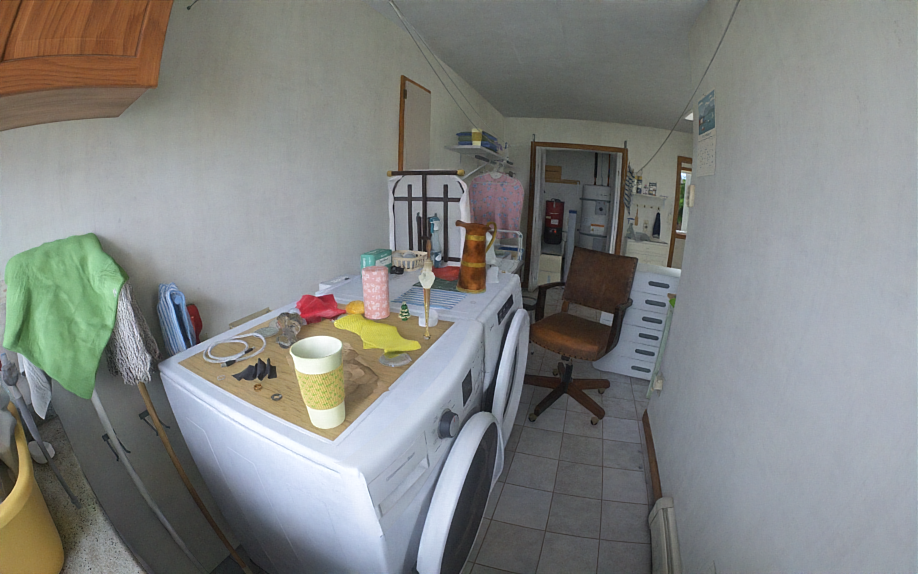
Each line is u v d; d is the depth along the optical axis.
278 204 1.223
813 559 0.277
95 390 0.529
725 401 0.957
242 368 0.724
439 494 0.670
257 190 1.109
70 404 0.489
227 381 0.663
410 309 1.194
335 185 1.533
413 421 0.606
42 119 0.298
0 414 0.157
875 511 0.176
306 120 1.262
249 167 1.050
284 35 1.004
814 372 0.496
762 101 0.715
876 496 0.189
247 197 1.071
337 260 1.640
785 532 0.411
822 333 0.487
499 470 1.078
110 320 0.541
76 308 0.459
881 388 0.263
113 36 0.290
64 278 0.431
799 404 0.531
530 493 1.519
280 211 1.240
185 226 0.851
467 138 2.819
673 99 2.516
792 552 0.353
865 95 0.248
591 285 2.292
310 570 0.725
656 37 1.461
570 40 1.780
